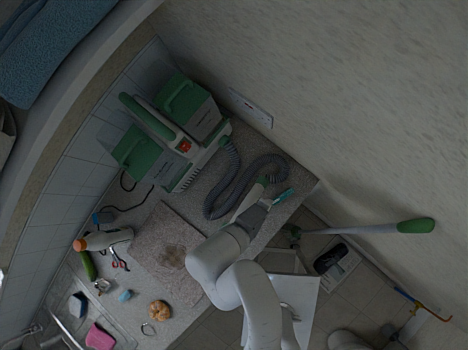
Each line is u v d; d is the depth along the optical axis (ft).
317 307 5.001
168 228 2.604
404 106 0.661
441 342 3.146
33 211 1.865
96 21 0.702
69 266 2.800
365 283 4.884
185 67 2.281
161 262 2.577
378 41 0.525
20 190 0.815
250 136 2.606
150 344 2.526
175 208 2.649
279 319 1.124
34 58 0.608
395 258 2.795
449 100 0.476
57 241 2.506
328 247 5.113
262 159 2.456
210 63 1.691
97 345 2.610
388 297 4.737
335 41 0.657
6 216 0.800
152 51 1.928
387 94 0.684
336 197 2.574
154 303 2.503
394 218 1.628
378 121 0.856
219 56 1.453
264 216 1.792
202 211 2.517
